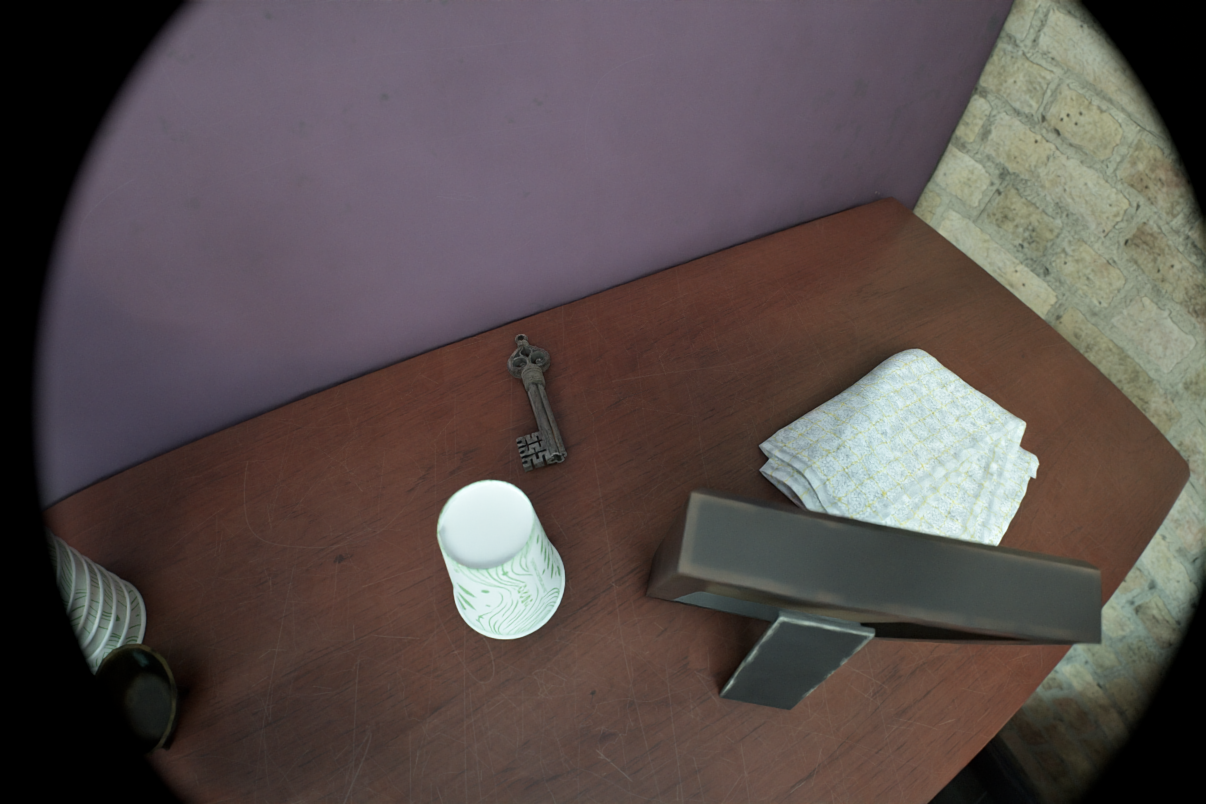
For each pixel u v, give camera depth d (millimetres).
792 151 562
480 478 421
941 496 413
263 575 360
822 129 559
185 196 294
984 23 550
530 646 351
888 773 316
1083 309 631
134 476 393
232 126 282
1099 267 592
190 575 353
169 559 358
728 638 363
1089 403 519
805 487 410
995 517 410
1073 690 822
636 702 335
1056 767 891
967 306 592
